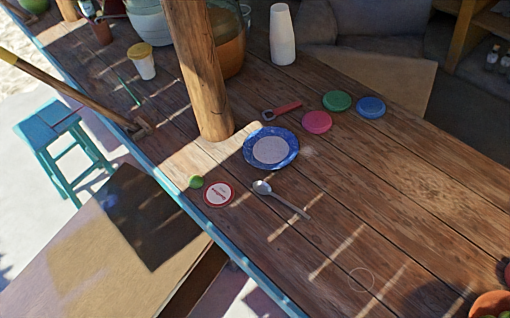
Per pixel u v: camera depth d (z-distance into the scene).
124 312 1.396
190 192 1.146
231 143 1.247
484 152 2.211
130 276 1.485
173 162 1.222
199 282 1.739
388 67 1.732
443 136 1.179
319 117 1.259
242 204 1.103
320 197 1.092
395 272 0.934
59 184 2.079
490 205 1.015
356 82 1.365
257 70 1.456
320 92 1.350
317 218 1.052
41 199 2.324
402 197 1.063
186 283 1.742
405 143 1.178
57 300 1.444
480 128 2.325
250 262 0.993
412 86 1.773
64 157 2.524
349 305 0.898
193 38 0.961
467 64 2.582
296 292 0.932
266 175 1.157
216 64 1.065
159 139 1.289
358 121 1.251
